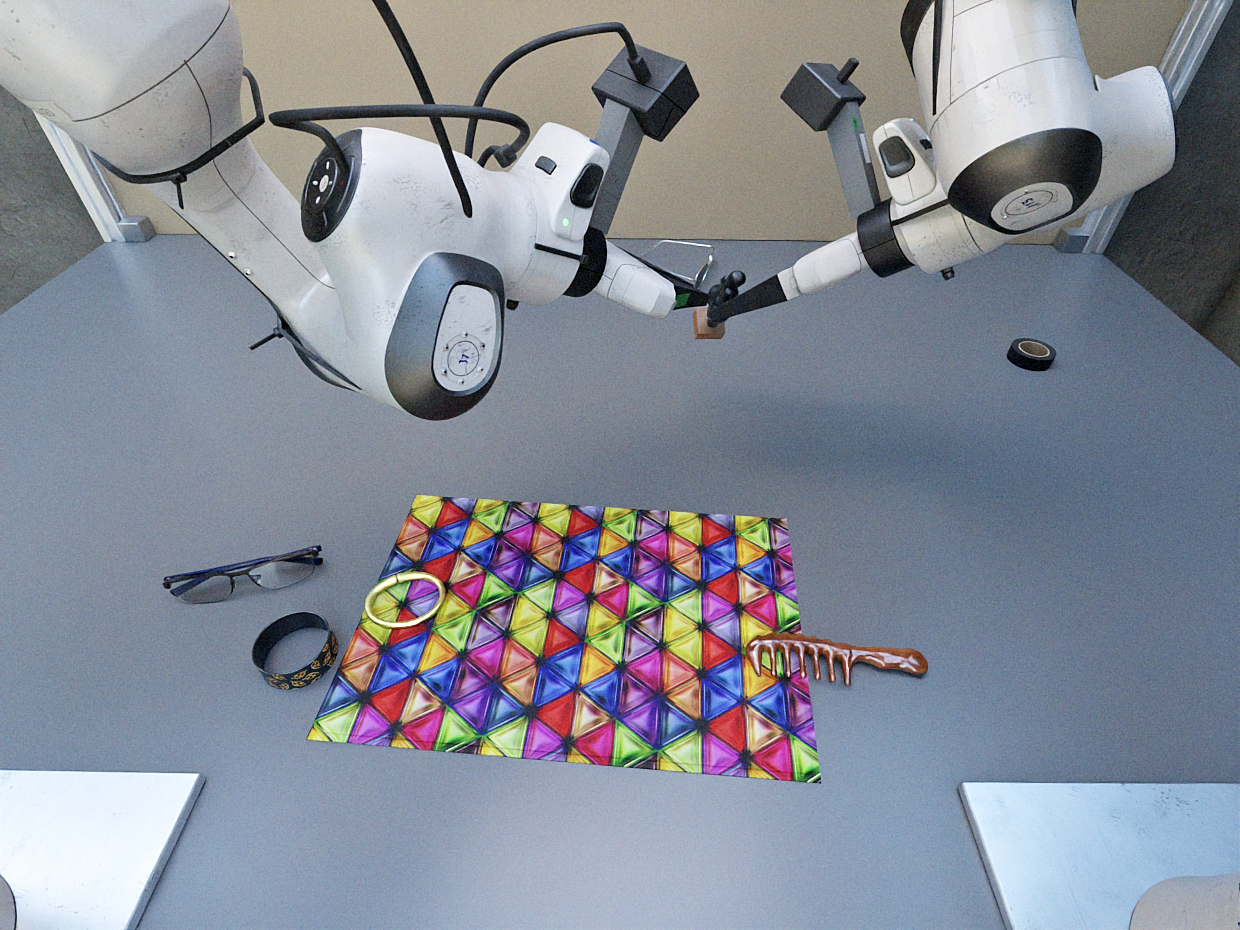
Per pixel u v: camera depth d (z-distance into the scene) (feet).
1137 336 3.295
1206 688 1.856
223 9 0.983
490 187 1.397
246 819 1.576
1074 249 4.007
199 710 1.780
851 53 3.419
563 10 3.301
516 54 1.444
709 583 2.112
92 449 2.576
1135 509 2.385
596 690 1.832
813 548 2.233
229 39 1.008
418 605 2.038
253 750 1.701
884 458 2.582
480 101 1.499
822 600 2.073
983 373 3.032
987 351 3.174
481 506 2.358
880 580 2.134
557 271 1.572
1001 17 1.305
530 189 1.497
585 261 1.593
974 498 2.420
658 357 3.104
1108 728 1.767
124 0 0.856
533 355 3.106
